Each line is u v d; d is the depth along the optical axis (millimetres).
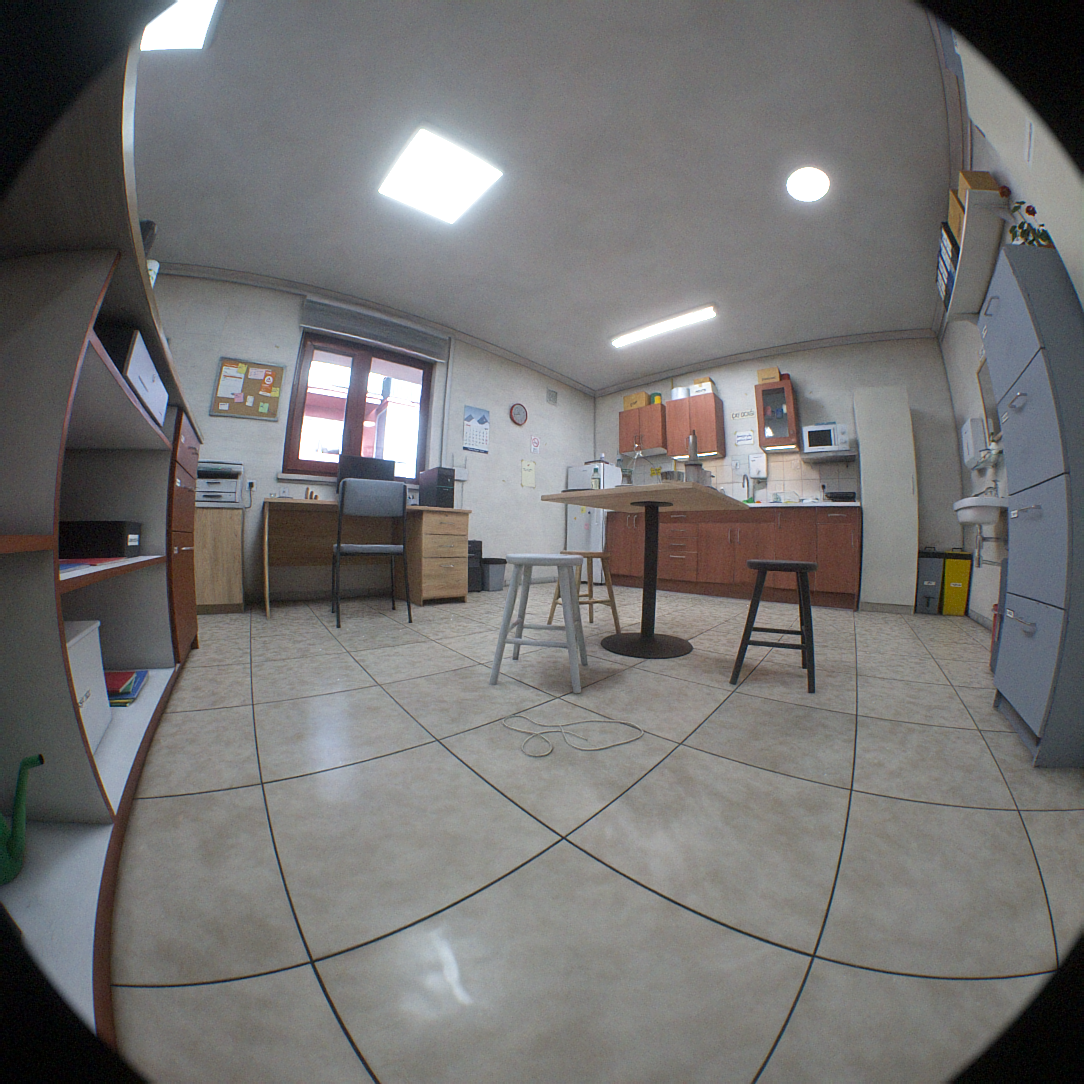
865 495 2438
